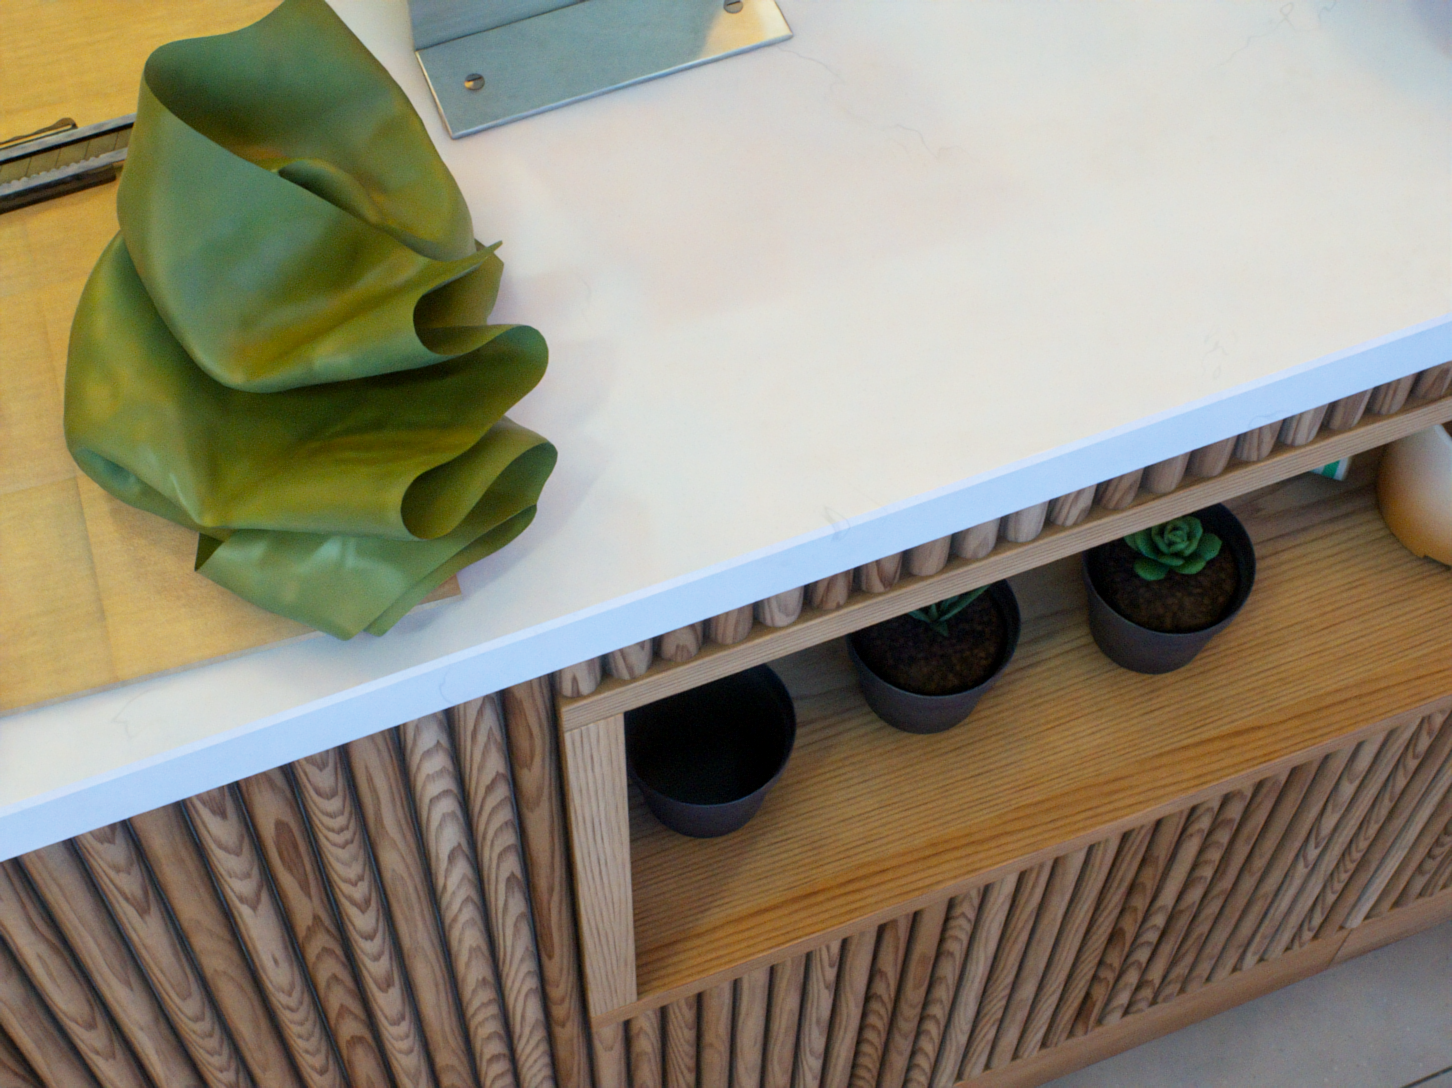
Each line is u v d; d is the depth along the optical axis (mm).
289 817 890
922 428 813
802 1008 1325
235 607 772
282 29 757
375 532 719
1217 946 1523
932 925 1271
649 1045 1258
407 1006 1093
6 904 860
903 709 1226
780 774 1182
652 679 902
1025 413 816
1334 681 1278
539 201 854
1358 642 1289
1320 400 853
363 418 764
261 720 758
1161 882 1380
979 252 847
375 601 746
